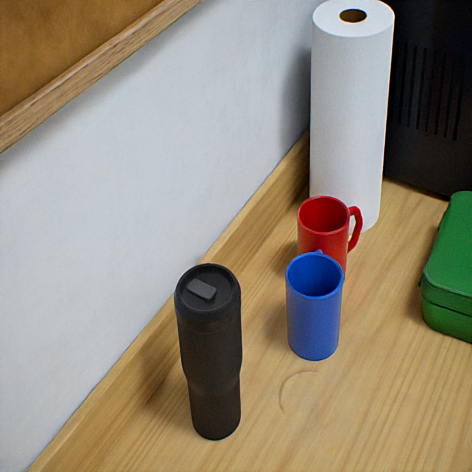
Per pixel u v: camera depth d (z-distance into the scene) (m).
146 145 0.829
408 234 1.139
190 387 0.851
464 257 0.973
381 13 1.029
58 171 0.708
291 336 0.962
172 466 0.855
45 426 0.783
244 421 0.896
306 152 1.209
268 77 1.064
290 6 1.075
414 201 1.200
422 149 1.169
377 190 1.131
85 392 0.834
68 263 0.754
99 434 0.845
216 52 0.918
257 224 1.101
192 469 0.850
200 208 0.973
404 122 1.166
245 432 0.884
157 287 0.921
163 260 0.919
